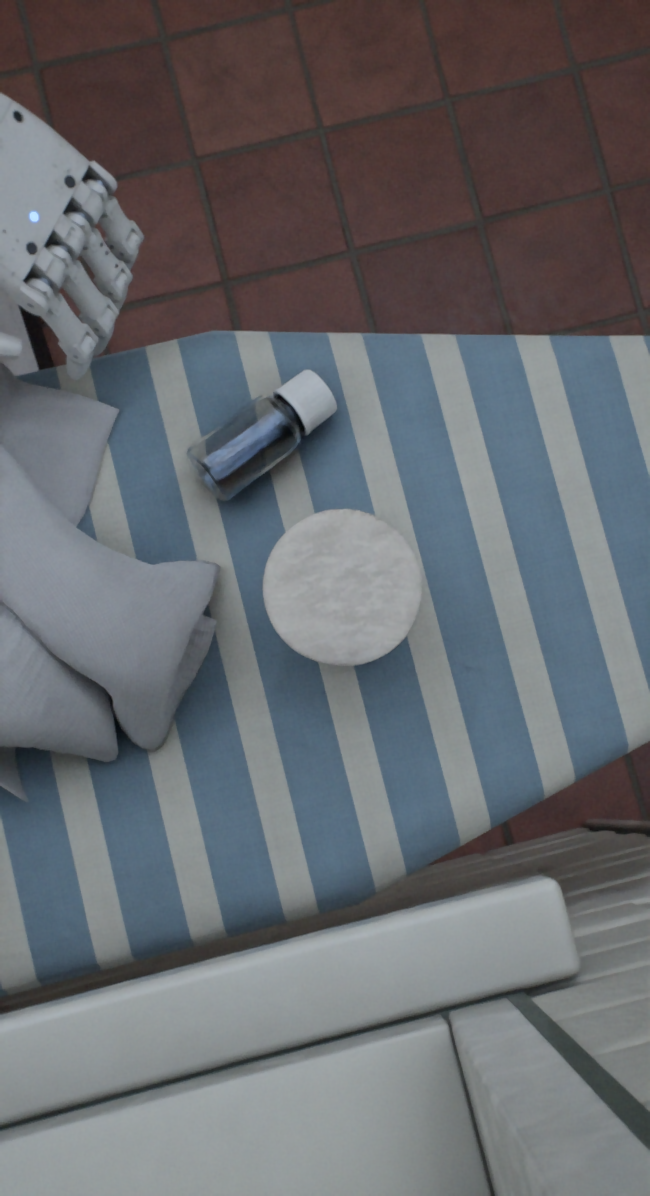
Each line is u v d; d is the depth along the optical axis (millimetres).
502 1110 398
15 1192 545
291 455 807
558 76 1792
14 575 696
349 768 784
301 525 710
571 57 1796
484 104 1786
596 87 1789
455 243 1763
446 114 1785
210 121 1781
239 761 784
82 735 741
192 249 1760
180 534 801
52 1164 547
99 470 805
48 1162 547
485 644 794
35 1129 555
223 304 1751
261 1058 579
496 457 807
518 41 1797
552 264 1760
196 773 784
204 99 1784
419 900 1189
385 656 792
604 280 1758
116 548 799
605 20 1800
